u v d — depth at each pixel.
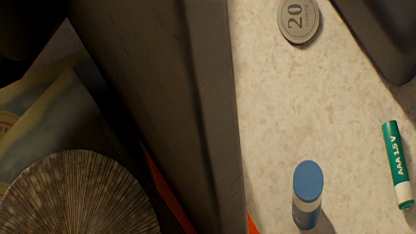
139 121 0.622
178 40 0.360
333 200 0.729
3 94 0.693
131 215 0.654
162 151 0.593
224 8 0.364
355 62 0.751
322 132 0.740
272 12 0.760
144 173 0.664
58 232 0.649
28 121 0.668
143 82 0.505
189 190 0.572
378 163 0.734
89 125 0.669
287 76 0.749
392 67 0.711
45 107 0.671
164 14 0.355
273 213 0.728
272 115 0.743
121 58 0.536
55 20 0.662
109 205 0.654
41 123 0.668
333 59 0.751
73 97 0.673
